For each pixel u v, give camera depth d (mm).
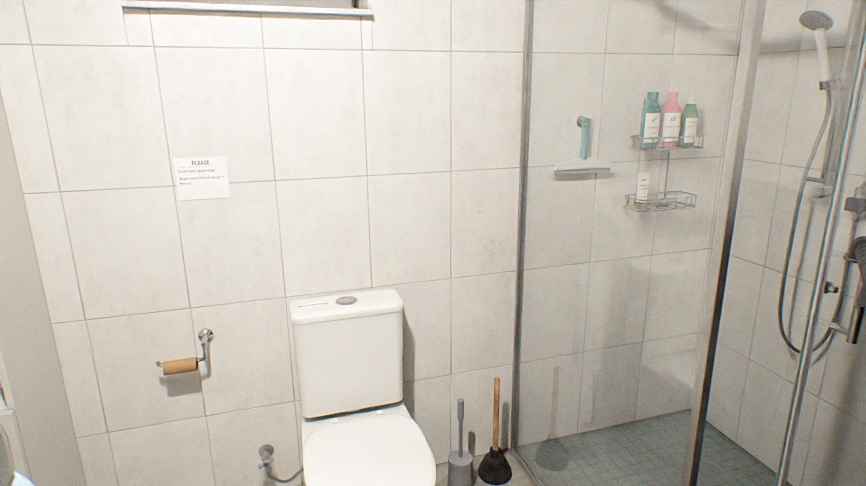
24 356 1420
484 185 1919
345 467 1489
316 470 1481
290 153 1688
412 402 2054
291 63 1625
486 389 2143
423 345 2006
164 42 1510
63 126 1487
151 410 1757
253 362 1822
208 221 1665
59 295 1589
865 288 824
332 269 1825
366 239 1835
